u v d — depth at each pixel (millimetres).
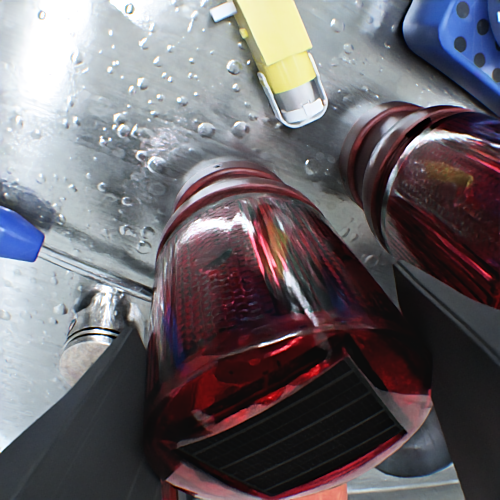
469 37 149
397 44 152
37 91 131
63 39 124
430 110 126
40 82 130
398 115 153
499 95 138
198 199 123
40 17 118
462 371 59
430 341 73
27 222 142
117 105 143
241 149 163
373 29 147
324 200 184
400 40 151
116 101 142
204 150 160
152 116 148
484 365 51
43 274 172
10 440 228
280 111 158
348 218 192
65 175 152
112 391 75
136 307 190
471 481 62
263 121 159
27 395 209
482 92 149
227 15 123
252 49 136
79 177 153
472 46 151
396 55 154
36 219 158
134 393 84
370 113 162
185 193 157
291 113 142
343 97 160
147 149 155
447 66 142
